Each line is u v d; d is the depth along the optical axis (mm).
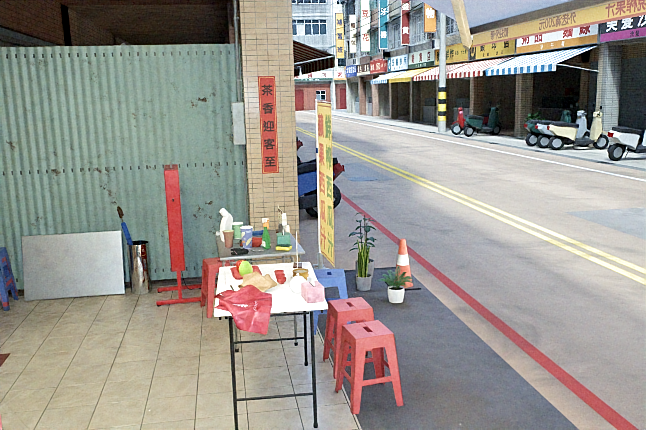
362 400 3776
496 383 3946
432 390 3877
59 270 5859
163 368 4296
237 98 5999
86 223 6003
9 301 5819
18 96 5693
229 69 5947
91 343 4768
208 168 6076
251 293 3422
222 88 5970
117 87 5814
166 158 5995
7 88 5662
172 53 5839
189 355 4499
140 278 5887
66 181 5902
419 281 6084
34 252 5833
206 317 5259
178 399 3851
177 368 4290
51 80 5709
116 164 5937
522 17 3942
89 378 4174
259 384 4021
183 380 4106
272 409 3699
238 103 5611
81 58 5712
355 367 3594
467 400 3741
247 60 5463
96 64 5753
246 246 4566
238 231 4887
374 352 3921
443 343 4588
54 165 5860
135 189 6005
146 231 6100
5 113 5709
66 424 3592
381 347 3894
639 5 2939
